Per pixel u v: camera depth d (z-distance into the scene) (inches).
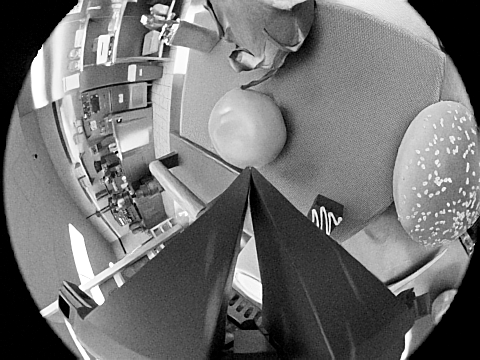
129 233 164.98
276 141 3.65
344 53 2.28
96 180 93.73
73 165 64.40
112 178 96.32
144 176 119.18
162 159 8.91
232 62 2.40
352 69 2.40
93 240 86.75
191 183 10.04
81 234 65.82
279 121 3.50
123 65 48.24
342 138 3.52
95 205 101.37
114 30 21.86
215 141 4.34
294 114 4.21
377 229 3.49
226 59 4.70
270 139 3.55
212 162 7.47
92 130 70.11
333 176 4.14
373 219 3.51
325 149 4.01
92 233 92.50
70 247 40.27
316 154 4.28
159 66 60.99
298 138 4.47
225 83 5.29
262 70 4.13
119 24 18.81
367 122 2.81
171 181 7.19
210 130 4.22
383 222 3.28
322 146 4.04
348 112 3.09
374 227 3.57
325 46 2.50
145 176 127.35
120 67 47.51
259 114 3.27
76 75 25.34
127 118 76.02
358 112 2.88
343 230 4.45
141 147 101.57
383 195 3.08
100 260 79.04
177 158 9.94
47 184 32.23
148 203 141.53
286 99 4.14
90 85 37.72
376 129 2.68
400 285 2.54
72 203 68.74
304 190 5.06
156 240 16.60
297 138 4.49
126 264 12.33
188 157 8.93
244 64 2.63
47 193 30.69
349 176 3.76
